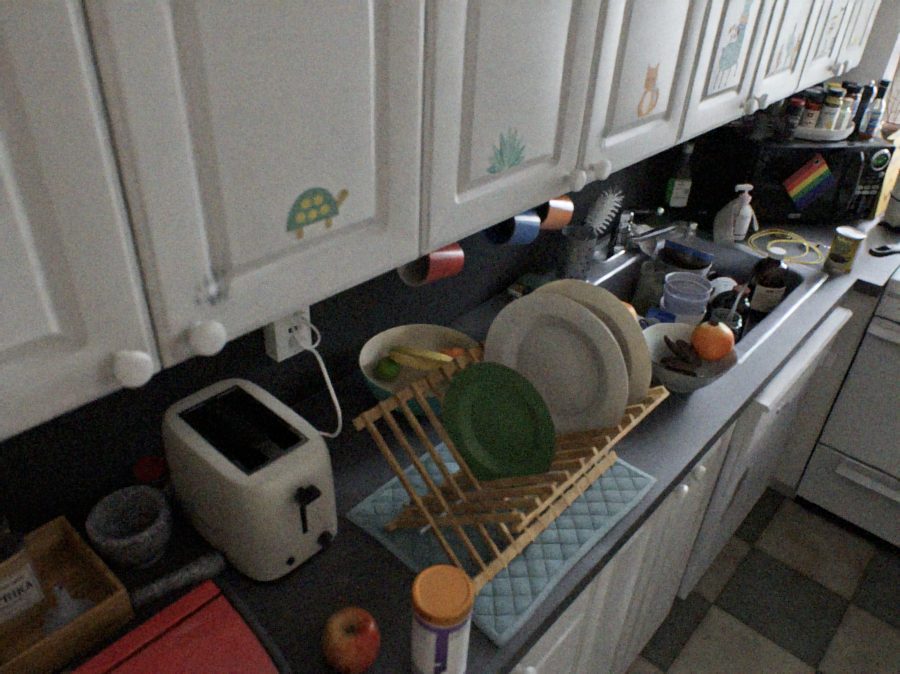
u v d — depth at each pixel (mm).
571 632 1203
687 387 1407
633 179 2081
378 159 834
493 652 942
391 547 1075
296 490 960
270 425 1054
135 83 580
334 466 1224
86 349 642
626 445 1307
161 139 616
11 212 549
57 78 535
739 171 2174
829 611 2093
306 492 951
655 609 1743
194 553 1055
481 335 1602
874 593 2156
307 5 671
